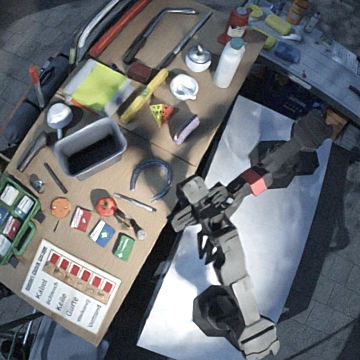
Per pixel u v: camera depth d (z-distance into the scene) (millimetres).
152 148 1143
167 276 1194
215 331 1152
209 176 1301
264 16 1679
